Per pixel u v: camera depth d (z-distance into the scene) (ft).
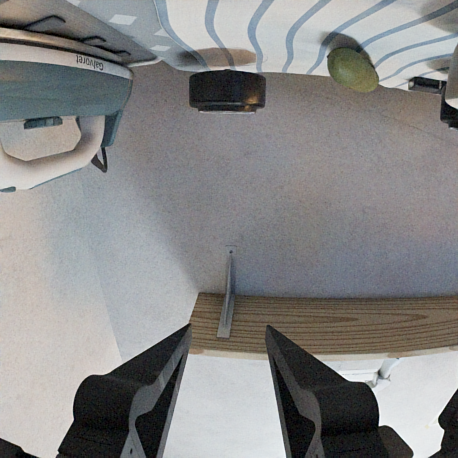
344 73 0.603
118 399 0.220
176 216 1.721
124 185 1.684
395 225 1.570
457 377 2.036
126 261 1.895
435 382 2.076
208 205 1.671
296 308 1.714
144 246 1.830
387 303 1.698
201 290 1.906
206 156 1.562
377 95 1.308
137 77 1.426
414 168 1.425
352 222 1.601
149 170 1.630
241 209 1.656
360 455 0.176
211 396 2.376
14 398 1.013
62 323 1.511
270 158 1.524
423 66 0.684
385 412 2.293
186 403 2.477
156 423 0.308
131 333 2.167
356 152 1.446
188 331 0.433
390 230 1.587
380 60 0.727
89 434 0.197
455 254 1.581
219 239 1.745
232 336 1.478
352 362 2.031
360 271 1.715
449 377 2.040
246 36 0.657
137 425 0.304
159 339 2.148
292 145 1.482
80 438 0.191
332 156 1.474
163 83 1.428
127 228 1.795
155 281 1.926
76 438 0.189
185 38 0.664
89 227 1.831
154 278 1.918
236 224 1.695
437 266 1.632
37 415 1.152
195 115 1.480
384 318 1.551
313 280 1.778
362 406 0.210
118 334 2.196
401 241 1.603
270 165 1.539
